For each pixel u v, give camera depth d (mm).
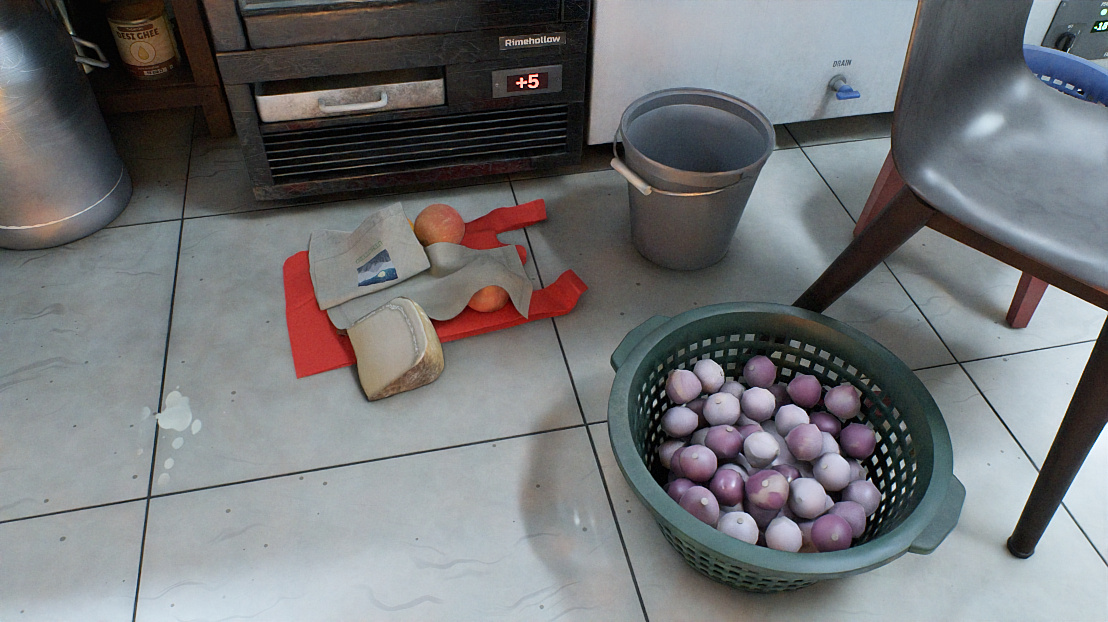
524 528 1135
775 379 1207
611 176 1685
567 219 1589
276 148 1616
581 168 1702
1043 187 1001
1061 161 1041
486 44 1405
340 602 1057
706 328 1155
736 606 1064
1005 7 1085
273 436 1231
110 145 1535
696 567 1068
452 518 1143
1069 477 1016
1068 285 941
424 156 1607
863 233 1079
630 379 1068
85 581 1070
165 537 1115
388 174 1537
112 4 1637
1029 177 1017
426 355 1260
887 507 1057
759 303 1167
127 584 1068
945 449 1000
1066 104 1117
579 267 1497
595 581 1084
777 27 1532
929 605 1070
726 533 974
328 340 1357
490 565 1096
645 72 1537
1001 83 1117
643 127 1483
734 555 903
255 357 1335
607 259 1513
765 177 1693
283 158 1475
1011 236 925
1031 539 1094
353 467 1196
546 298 1427
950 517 940
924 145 1003
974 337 1397
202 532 1121
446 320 1381
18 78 1318
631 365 1083
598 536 1129
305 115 1426
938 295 1465
